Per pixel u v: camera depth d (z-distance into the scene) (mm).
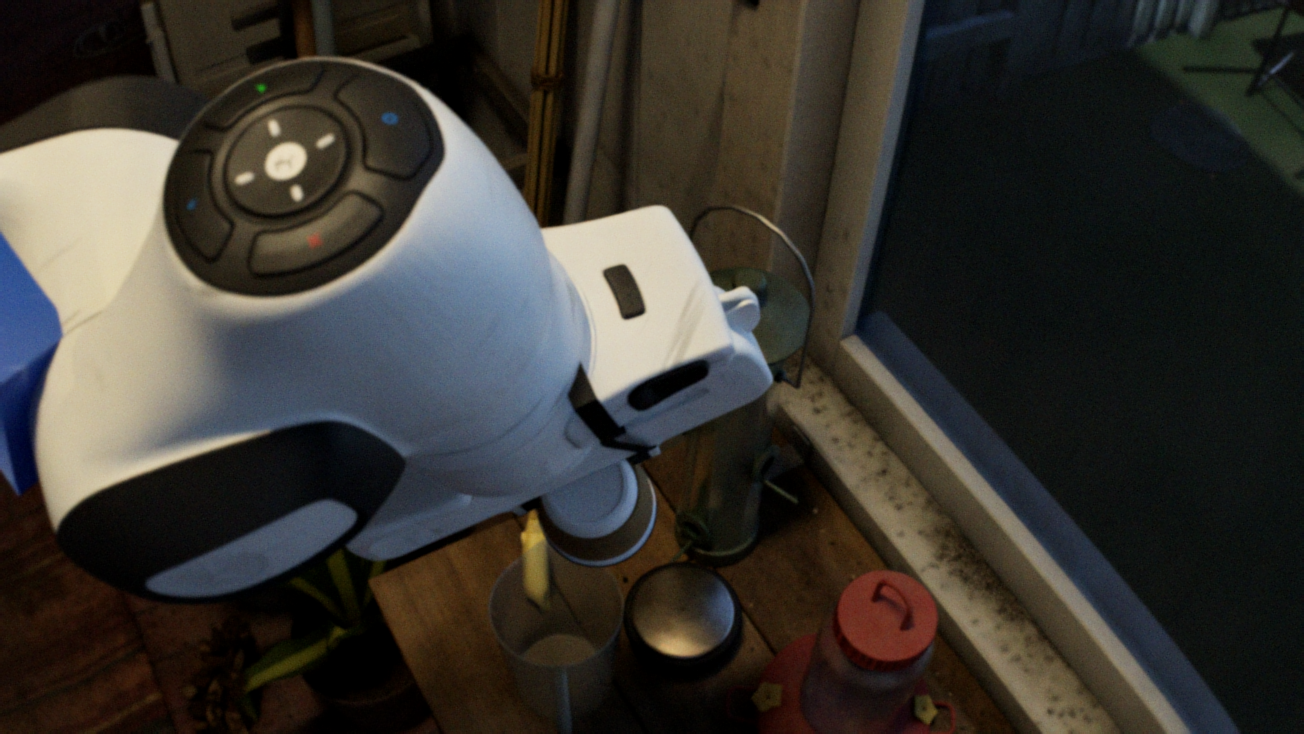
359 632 1323
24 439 293
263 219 238
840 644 688
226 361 250
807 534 936
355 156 245
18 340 271
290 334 242
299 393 264
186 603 309
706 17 915
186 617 1716
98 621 1683
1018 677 807
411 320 256
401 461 316
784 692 803
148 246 253
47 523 1822
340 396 271
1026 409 825
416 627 868
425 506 425
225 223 238
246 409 263
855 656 678
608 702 828
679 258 388
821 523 944
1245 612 649
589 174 1091
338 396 271
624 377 366
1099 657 769
